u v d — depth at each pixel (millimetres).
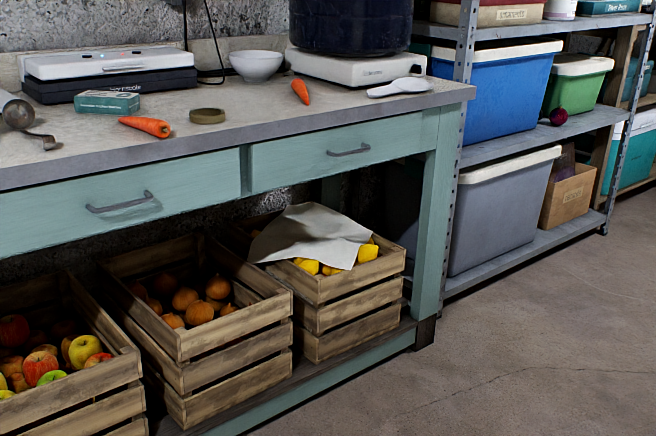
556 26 2077
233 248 1996
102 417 1325
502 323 2178
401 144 1597
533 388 1856
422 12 2032
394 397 1801
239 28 1856
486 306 2280
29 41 1499
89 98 1293
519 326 2164
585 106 2582
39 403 1218
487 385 1863
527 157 2249
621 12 2431
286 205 2202
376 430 1675
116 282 1604
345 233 1919
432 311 1991
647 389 1868
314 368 1722
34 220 1053
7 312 1681
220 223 2046
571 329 2156
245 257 1941
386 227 2446
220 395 1529
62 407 1254
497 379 1891
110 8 1595
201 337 1427
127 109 1293
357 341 1819
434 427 1692
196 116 1255
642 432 1698
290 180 1394
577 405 1792
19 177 1006
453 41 2188
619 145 2760
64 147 1094
